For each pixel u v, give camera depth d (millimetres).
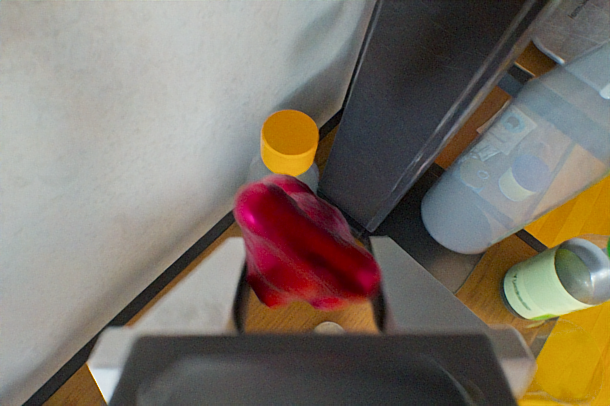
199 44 265
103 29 199
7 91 179
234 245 132
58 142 225
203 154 370
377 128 323
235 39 293
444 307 105
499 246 497
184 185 381
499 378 62
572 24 380
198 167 379
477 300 465
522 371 86
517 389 90
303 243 95
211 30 265
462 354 66
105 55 211
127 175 299
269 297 114
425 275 117
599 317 1404
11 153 203
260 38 318
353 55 510
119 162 282
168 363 65
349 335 69
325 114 580
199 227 485
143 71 242
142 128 277
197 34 257
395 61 265
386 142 328
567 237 1518
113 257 366
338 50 460
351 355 66
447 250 462
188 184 386
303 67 416
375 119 317
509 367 86
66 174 247
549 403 1265
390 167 347
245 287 117
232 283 114
